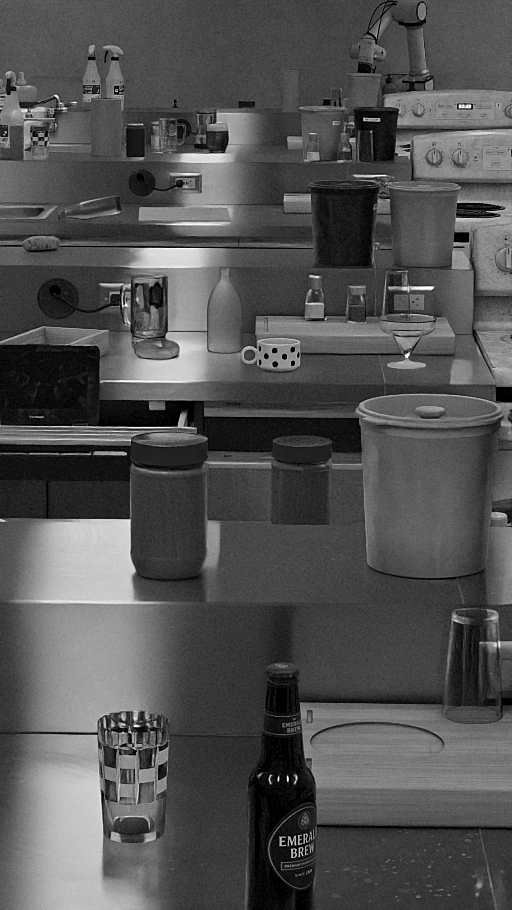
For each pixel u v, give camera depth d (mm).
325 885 2093
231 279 5246
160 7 13411
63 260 5338
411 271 5236
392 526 2569
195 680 2488
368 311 5256
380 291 5247
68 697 2494
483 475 2565
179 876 2111
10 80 8093
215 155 8368
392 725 2411
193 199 8118
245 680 2487
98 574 2580
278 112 10912
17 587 2523
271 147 10739
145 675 2487
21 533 2763
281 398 4649
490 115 10902
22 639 2481
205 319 5266
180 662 2484
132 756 2167
